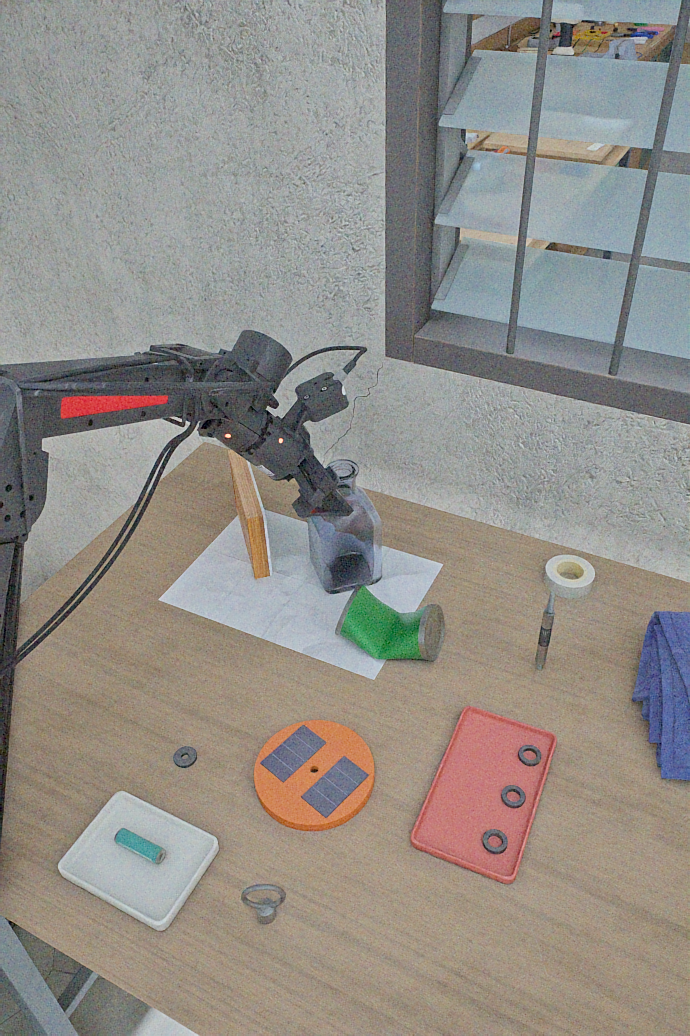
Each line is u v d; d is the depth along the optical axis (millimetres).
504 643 961
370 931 711
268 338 856
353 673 932
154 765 845
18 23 1046
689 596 1013
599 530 1088
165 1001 672
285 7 881
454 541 1102
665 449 976
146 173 1090
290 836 781
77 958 712
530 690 907
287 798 798
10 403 577
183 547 1105
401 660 945
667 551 1058
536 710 886
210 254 1119
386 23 843
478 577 1047
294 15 881
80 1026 1430
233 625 993
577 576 1045
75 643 977
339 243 1017
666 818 786
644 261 3911
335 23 866
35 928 721
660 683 858
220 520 1148
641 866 750
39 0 1013
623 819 786
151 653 962
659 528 1043
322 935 710
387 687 915
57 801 815
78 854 768
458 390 1062
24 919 726
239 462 1080
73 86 1063
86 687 925
